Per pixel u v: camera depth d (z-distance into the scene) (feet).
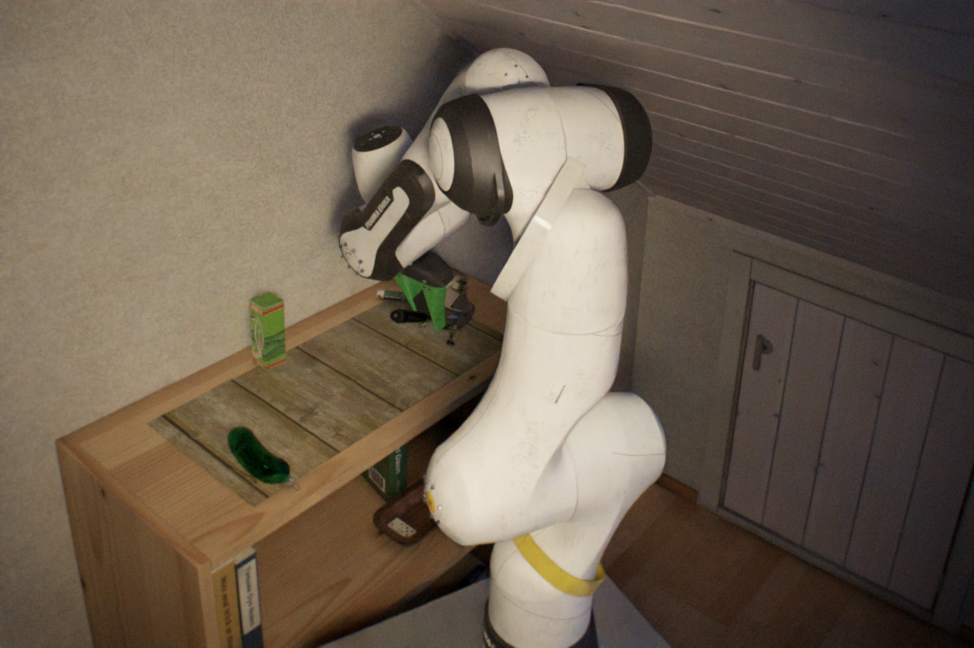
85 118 4.155
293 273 5.323
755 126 4.887
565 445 3.111
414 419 4.681
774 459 8.184
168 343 4.789
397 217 3.708
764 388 8.080
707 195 7.275
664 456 3.281
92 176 4.248
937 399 7.143
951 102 3.471
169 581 3.969
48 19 3.922
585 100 3.009
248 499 4.126
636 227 8.317
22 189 4.012
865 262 7.073
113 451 4.362
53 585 4.583
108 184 4.318
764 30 3.592
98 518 4.300
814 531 8.098
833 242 6.882
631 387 9.009
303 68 5.014
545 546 3.293
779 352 7.906
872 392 7.465
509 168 2.845
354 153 4.268
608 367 2.958
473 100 2.915
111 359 4.554
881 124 4.028
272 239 5.144
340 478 4.298
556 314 2.821
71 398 4.434
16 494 4.317
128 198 4.414
